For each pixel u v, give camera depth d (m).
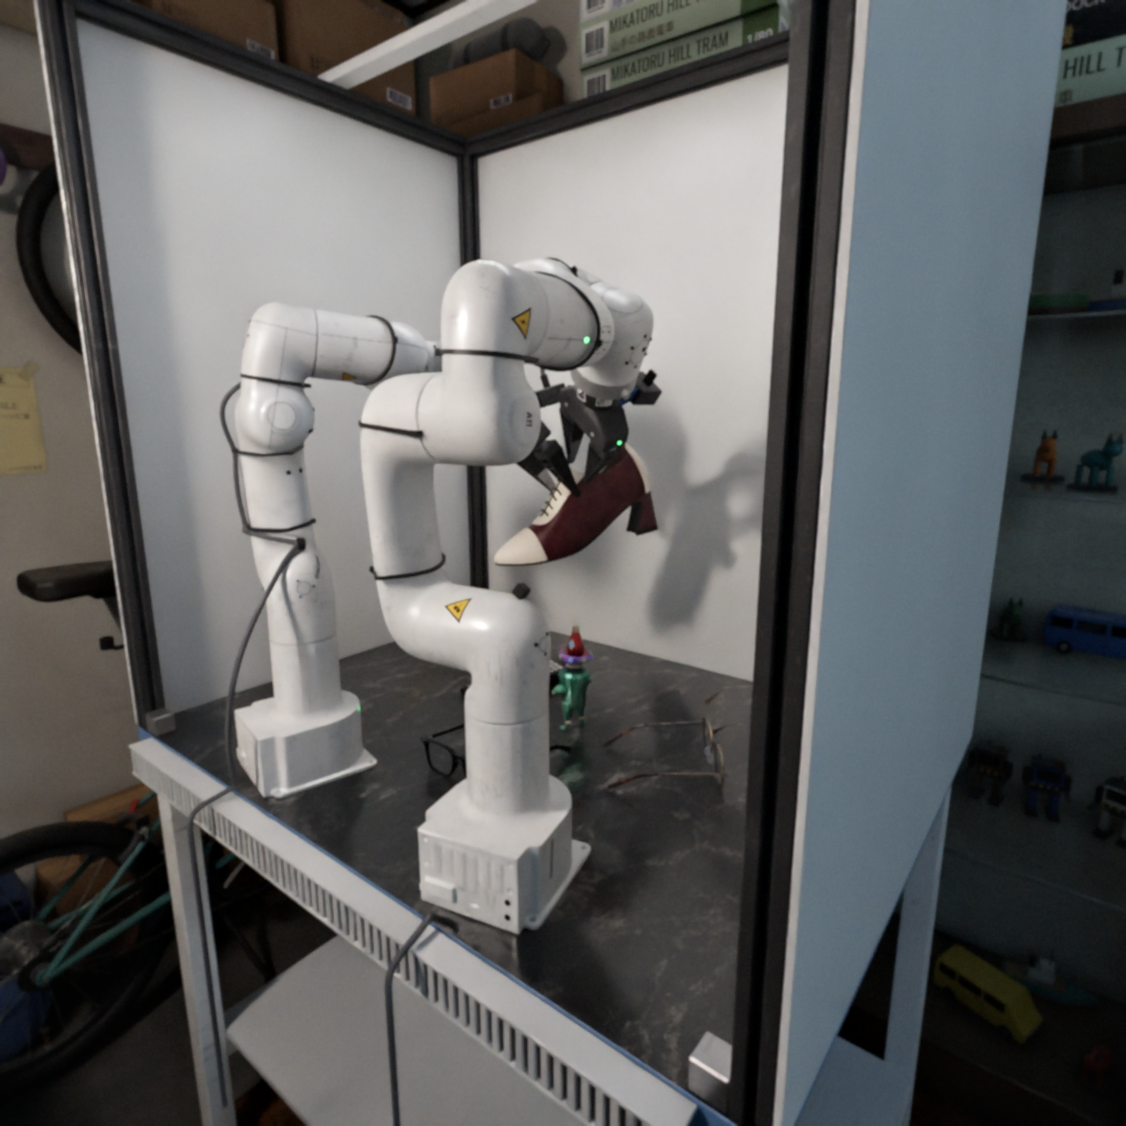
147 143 0.932
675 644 1.251
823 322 0.335
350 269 1.194
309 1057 1.090
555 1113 1.002
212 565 1.072
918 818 0.692
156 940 1.401
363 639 1.314
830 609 0.369
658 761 0.908
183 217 0.978
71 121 0.840
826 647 0.372
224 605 1.095
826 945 0.457
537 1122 0.990
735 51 0.989
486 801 0.646
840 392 0.337
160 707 1.009
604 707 1.071
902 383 0.427
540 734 0.646
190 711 1.062
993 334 0.676
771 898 0.407
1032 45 0.641
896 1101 1.018
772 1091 0.428
